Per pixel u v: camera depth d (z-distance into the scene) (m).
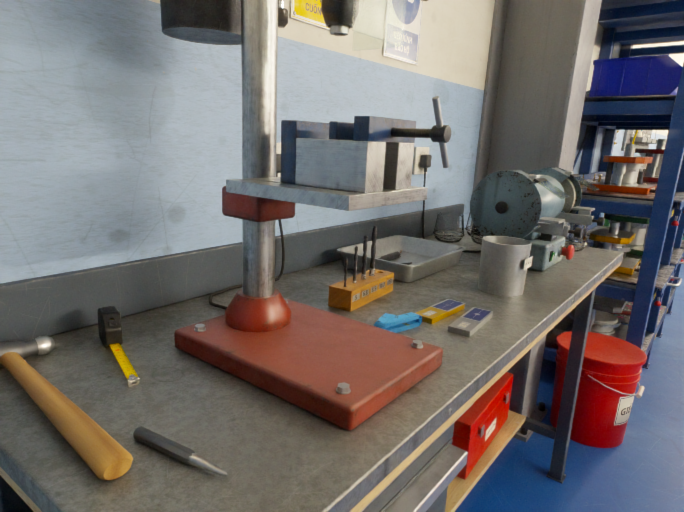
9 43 0.651
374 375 0.597
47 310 0.729
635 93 2.043
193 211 0.917
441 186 1.702
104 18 0.735
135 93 0.791
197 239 0.936
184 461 0.466
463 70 1.670
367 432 0.533
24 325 0.708
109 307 0.723
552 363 2.619
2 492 0.687
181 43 0.838
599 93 2.120
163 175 0.855
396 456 0.511
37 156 0.698
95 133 0.754
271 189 0.575
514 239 1.094
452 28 1.558
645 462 1.834
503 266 1.023
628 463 1.822
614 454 1.870
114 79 0.762
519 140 1.873
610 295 2.146
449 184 1.749
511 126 1.882
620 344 1.976
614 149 3.972
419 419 0.562
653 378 2.509
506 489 1.648
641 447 1.924
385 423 0.551
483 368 0.698
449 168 1.725
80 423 0.490
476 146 1.870
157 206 0.857
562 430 1.666
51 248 0.734
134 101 0.792
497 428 1.616
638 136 4.281
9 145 0.670
